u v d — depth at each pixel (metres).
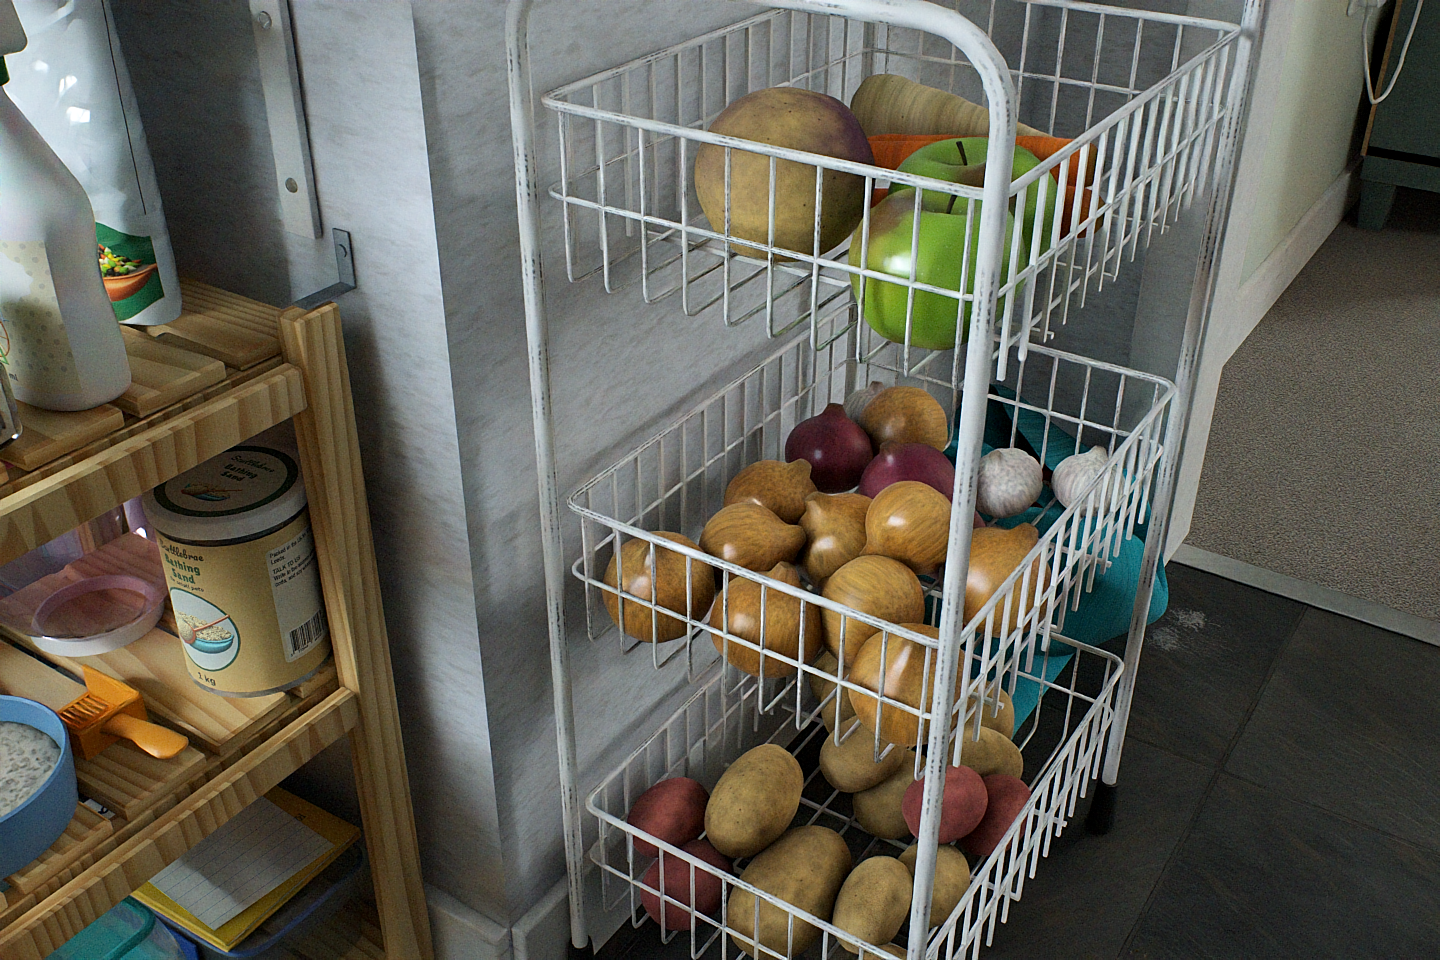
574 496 0.887
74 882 0.772
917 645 0.810
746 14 0.949
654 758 1.146
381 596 0.937
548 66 0.797
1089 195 0.837
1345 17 2.112
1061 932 1.150
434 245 0.764
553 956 1.070
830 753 1.098
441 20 0.719
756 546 0.916
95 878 0.775
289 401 0.793
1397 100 2.358
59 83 0.742
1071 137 1.424
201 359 0.771
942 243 0.679
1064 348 1.530
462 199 0.769
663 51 0.834
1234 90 0.918
